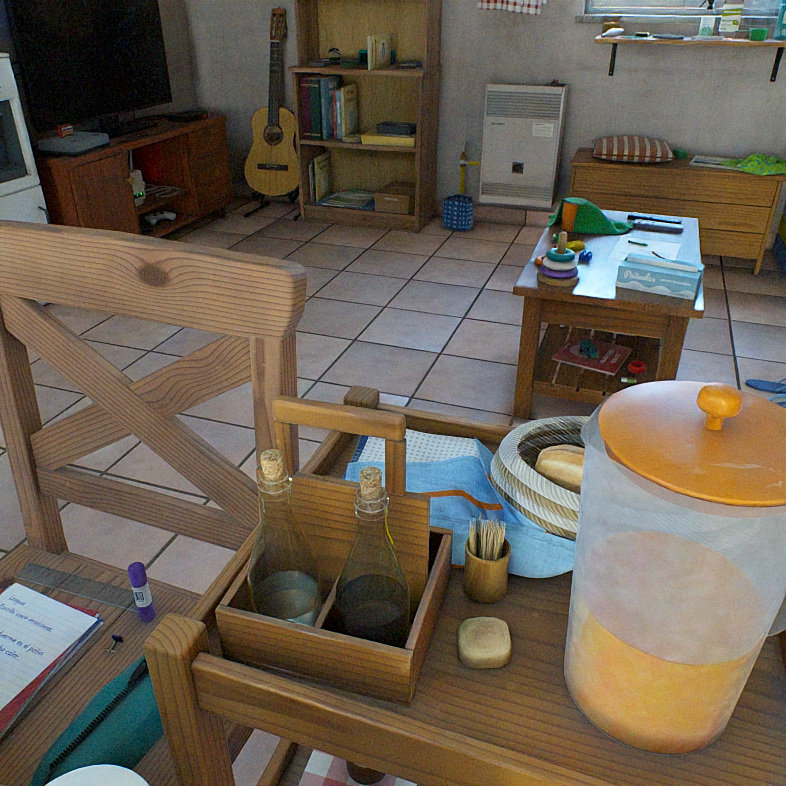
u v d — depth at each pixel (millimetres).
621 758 465
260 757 1237
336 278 3245
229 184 4000
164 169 3711
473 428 777
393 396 2318
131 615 933
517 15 3483
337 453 760
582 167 3321
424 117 3602
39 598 937
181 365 817
